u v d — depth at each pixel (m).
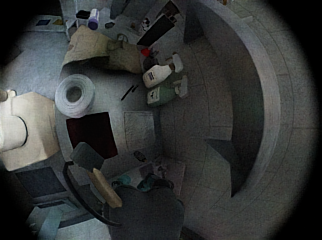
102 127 0.239
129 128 0.329
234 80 0.093
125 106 0.317
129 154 0.328
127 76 0.308
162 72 0.271
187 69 0.278
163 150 0.507
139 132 0.360
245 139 0.068
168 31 0.251
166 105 0.432
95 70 0.186
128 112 0.325
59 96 0.075
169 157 0.454
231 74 0.098
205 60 0.192
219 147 0.163
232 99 0.147
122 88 0.298
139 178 0.660
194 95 0.289
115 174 0.261
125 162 0.309
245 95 0.061
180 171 0.374
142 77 0.375
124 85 0.303
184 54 0.257
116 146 0.284
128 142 0.322
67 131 0.127
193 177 0.320
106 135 0.249
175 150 0.421
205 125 0.269
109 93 0.256
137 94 0.360
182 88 0.234
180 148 0.390
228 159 0.097
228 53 0.059
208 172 0.249
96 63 0.173
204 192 0.242
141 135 0.367
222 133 0.208
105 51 0.160
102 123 0.239
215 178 0.211
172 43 0.278
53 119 0.130
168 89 0.278
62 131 0.109
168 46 0.309
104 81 0.230
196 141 0.311
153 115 0.427
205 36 0.125
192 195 0.308
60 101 0.081
